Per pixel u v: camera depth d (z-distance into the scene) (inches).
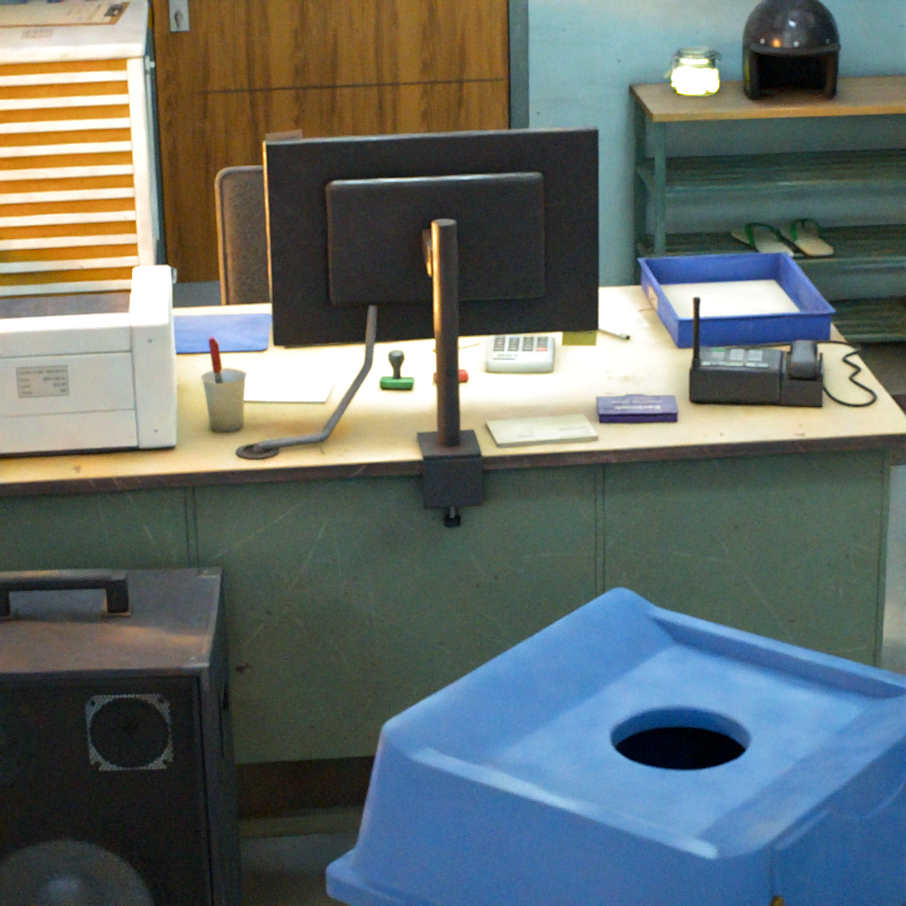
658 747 111.76
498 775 94.32
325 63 231.84
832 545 140.26
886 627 184.73
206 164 233.96
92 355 134.12
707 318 150.48
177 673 121.65
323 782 163.90
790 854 88.34
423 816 95.77
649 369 147.76
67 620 126.79
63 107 183.93
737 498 138.64
